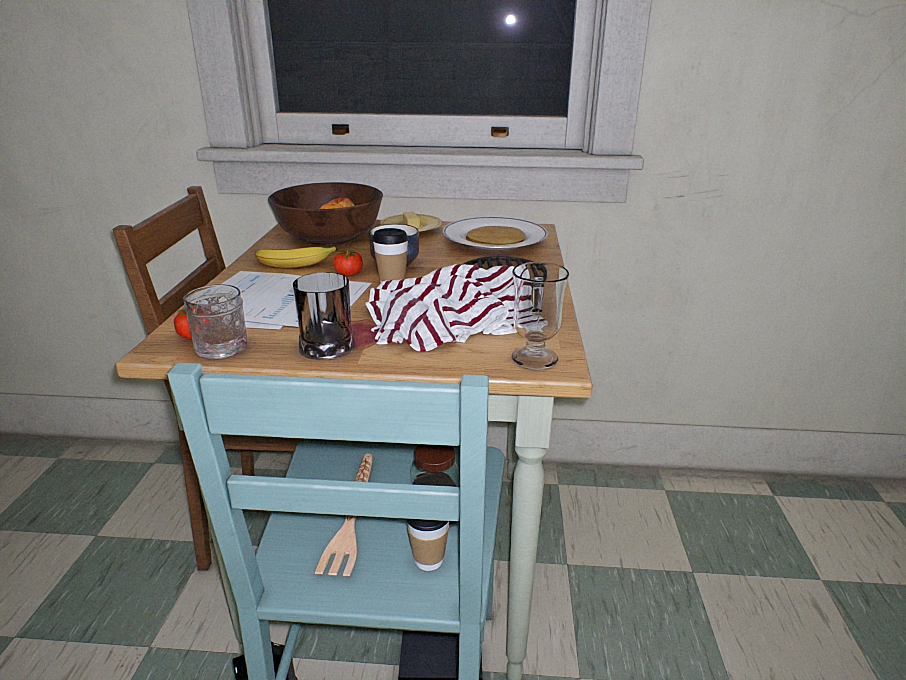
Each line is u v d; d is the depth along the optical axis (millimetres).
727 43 1401
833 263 1604
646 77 1444
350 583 941
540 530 1667
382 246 1139
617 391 1818
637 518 1709
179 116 1562
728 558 1582
